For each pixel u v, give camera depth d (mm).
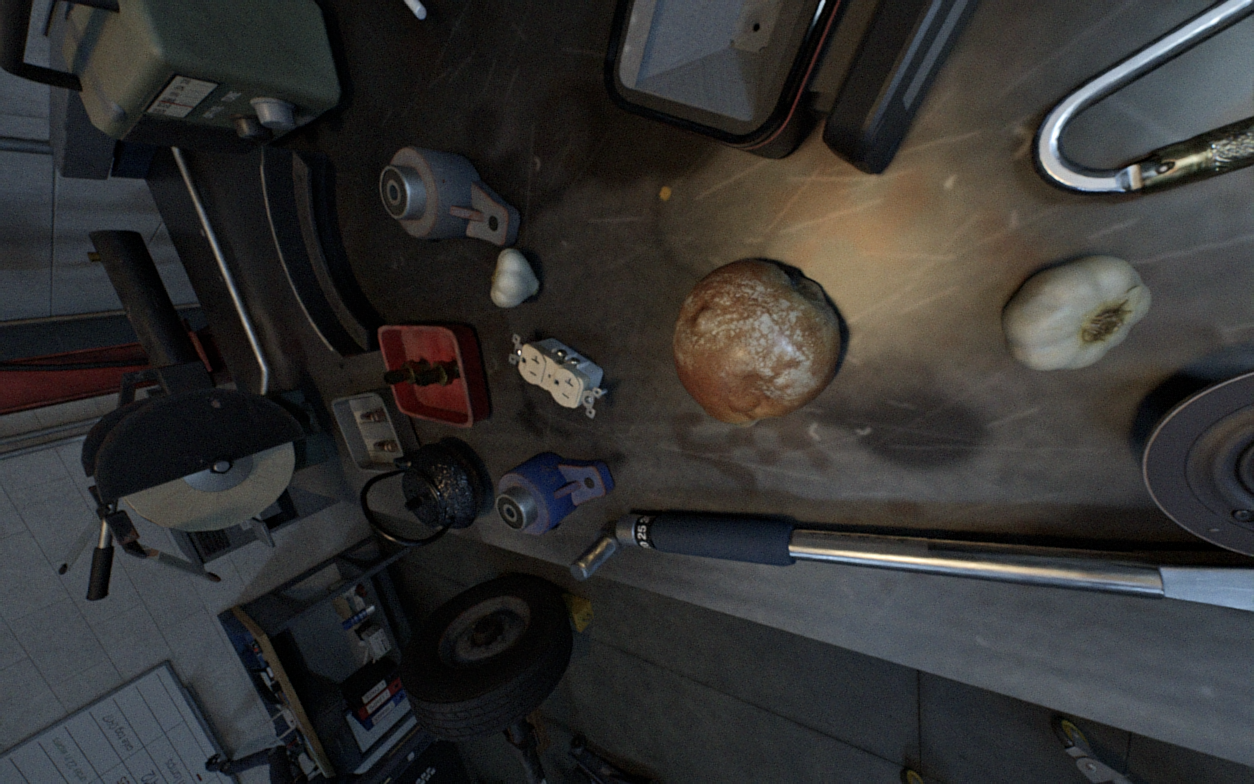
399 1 361
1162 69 161
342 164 484
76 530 2222
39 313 2024
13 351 2023
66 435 2200
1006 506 233
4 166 813
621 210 307
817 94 189
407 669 1749
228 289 840
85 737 2226
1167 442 166
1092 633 230
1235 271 167
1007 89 185
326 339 513
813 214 241
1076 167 173
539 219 351
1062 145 175
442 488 486
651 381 340
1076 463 211
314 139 500
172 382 1037
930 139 204
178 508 595
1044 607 238
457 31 337
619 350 348
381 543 3382
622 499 402
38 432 2102
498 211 353
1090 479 210
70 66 437
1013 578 220
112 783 2298
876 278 233
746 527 308
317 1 420
